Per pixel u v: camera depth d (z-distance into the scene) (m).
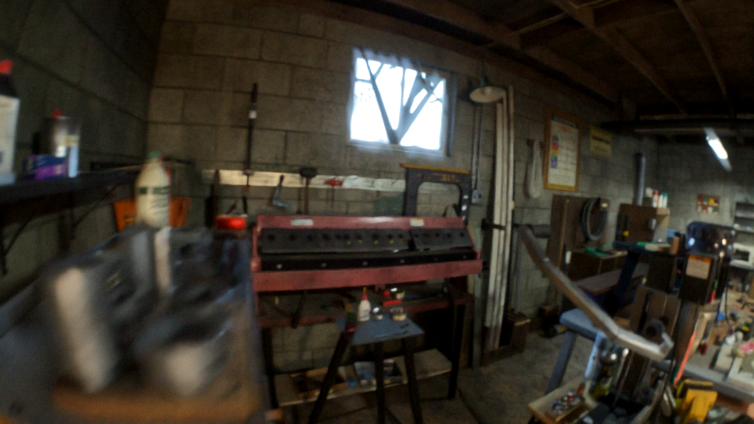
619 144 3.397
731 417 1.048
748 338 0.736
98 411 0.094
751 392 0.433
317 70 1.775
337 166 1.907
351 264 1.527
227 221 0.520
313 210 1.876
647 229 3.172
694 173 3.544
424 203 2.210
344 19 1.801
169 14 1.350
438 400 1.914
